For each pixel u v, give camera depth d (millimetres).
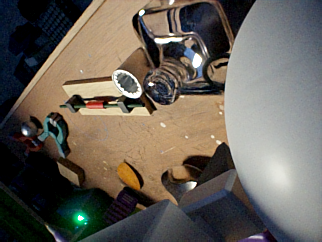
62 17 1870
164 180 643
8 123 991
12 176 3432
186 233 105
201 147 573
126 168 761
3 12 2325
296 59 52
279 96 54
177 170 590
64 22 1906
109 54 530
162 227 100
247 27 68
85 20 505
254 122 59
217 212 112
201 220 114
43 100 759
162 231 100
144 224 103
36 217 1457
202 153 583
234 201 107
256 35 62
